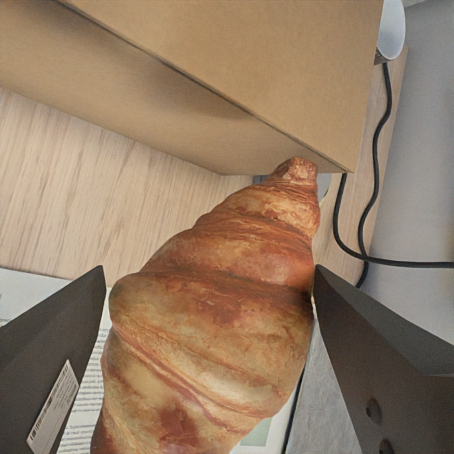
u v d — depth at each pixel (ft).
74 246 0.908
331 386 1.303
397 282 1.744
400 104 1.947
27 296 0.840
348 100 0.838
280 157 0.878
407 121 1.899
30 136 0.822
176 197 1.091
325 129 0.789
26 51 0.583
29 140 0.821
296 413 1.186
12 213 0.811
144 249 1.036
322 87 0.771
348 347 0.335
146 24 0.501
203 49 0.567
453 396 0.212
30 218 0.836
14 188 0.810
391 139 1.936
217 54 0.585
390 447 0.276
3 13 0.482
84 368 0.355
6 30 0.526
